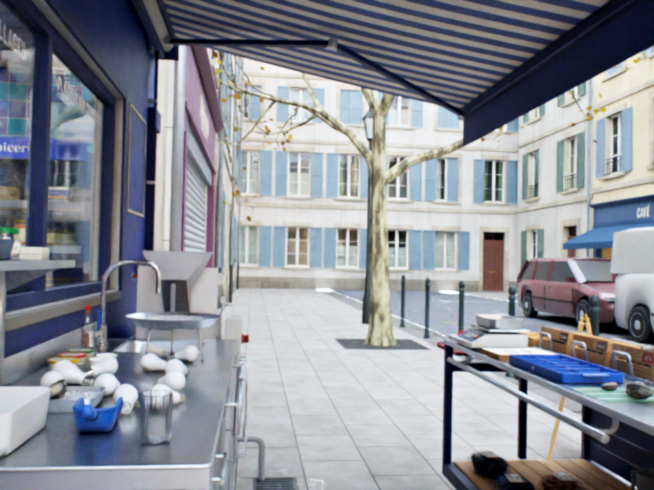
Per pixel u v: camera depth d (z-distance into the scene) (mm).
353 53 3773
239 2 3562
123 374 2115
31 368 2082
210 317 2536
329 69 4394
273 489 3582
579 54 3056
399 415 5375
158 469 1197
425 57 3780
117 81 3298
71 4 2514
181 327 2303
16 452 1258
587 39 2985
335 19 3479
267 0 3436
